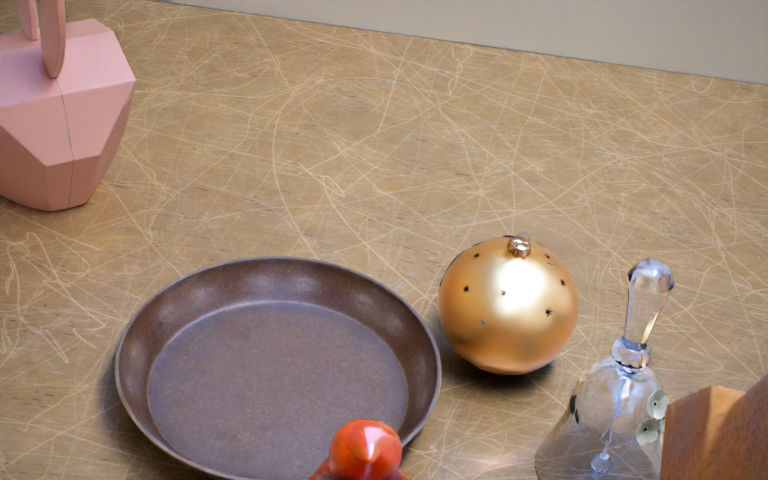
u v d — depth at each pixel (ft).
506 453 2.462
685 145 3.279
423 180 3.082
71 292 2.697
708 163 3.228
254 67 3.388
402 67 3.445
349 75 3.396
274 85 3.332
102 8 3.547
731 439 1.167
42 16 2.640
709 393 1.237
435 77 3.421
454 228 2.956
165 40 3.451
